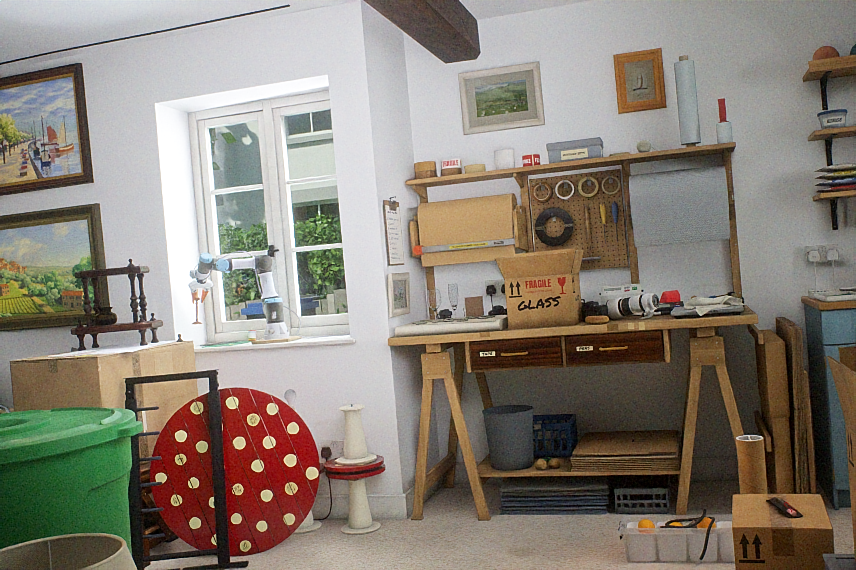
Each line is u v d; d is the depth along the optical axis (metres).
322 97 4.473
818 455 4.020
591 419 4.471
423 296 4.669
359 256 4.122
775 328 4.190
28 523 1.939
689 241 3.976
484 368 3.878
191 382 4.192
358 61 4.087
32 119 4.632
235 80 4.283
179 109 4.622
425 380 4.015
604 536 3.579
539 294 3.862
